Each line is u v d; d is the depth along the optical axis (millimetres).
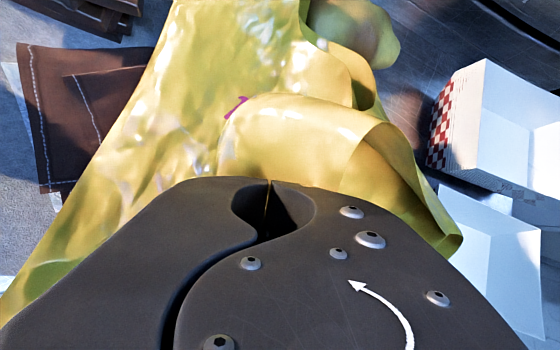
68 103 217
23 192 208
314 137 116
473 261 384
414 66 382
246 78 237
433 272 56
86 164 218
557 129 390
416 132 371
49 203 212
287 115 124
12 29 218
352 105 214
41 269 201
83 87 216
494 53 392
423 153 371
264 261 50
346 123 109
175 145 219
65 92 216
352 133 107
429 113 384
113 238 50
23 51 213
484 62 317
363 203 93
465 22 357
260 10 228
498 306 374
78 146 217
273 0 226
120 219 218
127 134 217
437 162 342
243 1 225
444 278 55
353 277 50
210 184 87
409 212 202
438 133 355
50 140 213
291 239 59
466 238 383
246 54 235
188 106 218
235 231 59
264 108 131
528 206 1273
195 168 222
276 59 245
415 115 373
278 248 55
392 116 358
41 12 224
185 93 218
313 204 84
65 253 205
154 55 220
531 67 403
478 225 381
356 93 252
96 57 227
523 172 391
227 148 139
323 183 122
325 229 67
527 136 403
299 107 122
